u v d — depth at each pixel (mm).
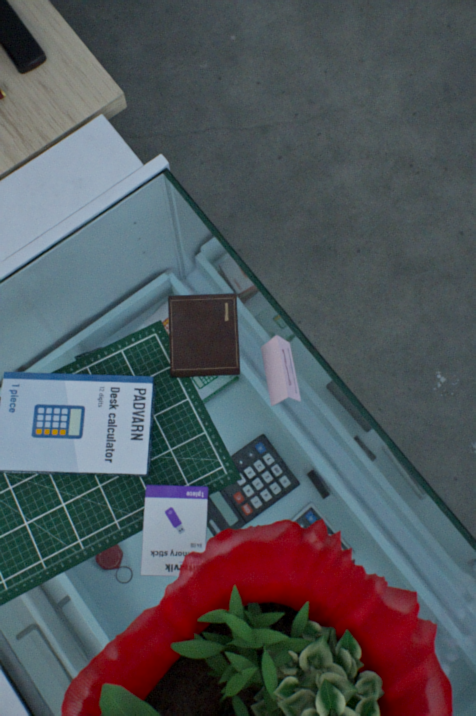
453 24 2314
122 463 1032
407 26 2315
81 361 1111
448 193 2193
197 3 2342
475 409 2050
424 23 2317
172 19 2330
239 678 834
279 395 1069
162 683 922
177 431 1086
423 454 2024
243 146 2234
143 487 1068
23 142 1194
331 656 837
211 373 1089
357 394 2062
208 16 2331
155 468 1074
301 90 2273
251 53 2302
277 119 2253
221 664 871
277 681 866
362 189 2199
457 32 2308
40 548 1051
